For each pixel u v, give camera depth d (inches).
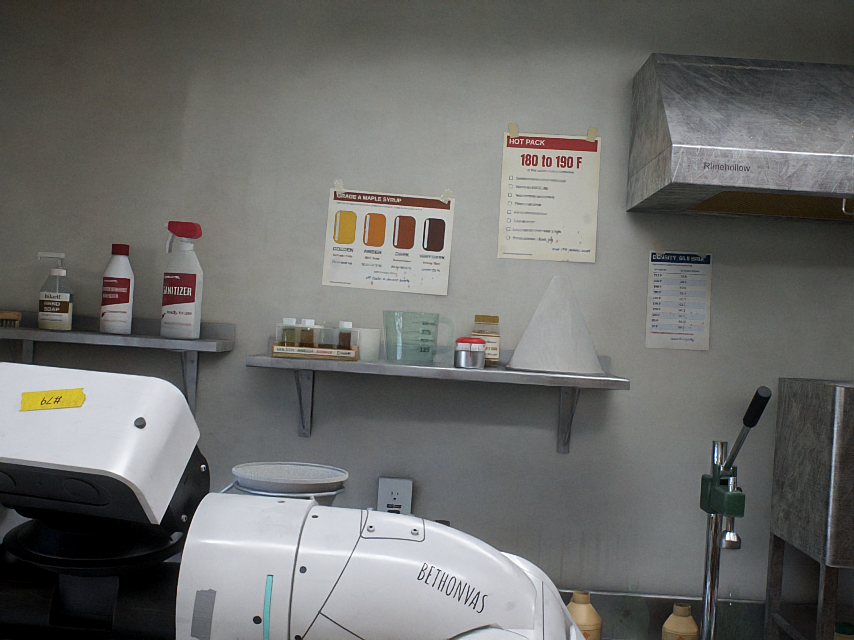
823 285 89.71
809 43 89.84
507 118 90.21
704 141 72.67
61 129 90.80
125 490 20.74
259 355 81.09
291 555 22.13
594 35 90.13
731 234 89.85
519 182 90.13
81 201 90.74
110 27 90.79
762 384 89.74
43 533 22.88
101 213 90.71
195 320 86.24
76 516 23.15
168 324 86.36
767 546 89.65
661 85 78.32
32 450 20.88
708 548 79.38
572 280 90.04
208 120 90.61
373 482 90.21
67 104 90.81
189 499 23.26
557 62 90.17
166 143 90.65
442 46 90.33
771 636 86.44
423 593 21.92
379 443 90.22
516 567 23.50
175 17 90.70
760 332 89.77
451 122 90.28
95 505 21.51
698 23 90.00
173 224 87.16
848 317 89.66
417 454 90.16
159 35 90.72
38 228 90.78
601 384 79.35
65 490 21.31
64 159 90.78
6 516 24.42
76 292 90.70
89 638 23.02
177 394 22.01
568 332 82.05
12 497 22.04
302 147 90.47
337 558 22.20
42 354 90.72
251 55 90.58
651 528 89.82
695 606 88.86
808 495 78.51
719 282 89.85
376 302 90.29
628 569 89.83
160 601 23.09
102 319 86.28
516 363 82.71
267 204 90.49
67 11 90.85
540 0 90.22
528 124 90.18
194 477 23.42
